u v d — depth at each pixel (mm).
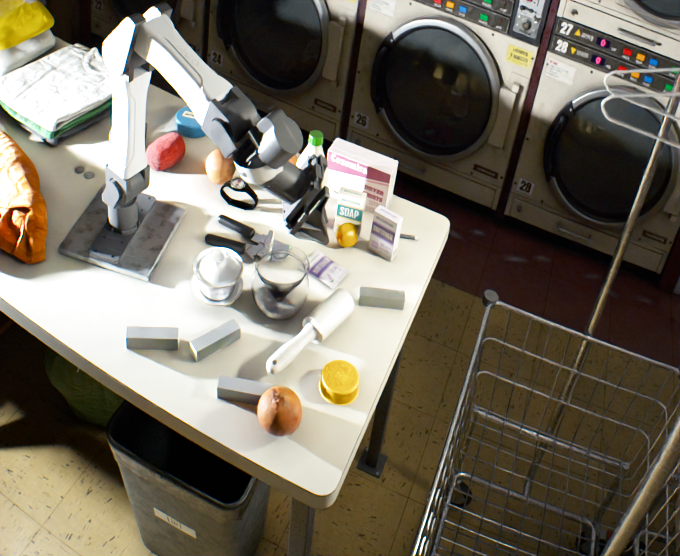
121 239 1176
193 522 1273
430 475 1890
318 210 1049
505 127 2863
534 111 2850
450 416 2102
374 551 1632
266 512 1534
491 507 1846
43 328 969
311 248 1360
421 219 1549
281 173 1019
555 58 2752
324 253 1359
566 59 2741
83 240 1151
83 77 1541
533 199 2988
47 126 1332
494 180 3006
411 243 1466
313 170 1059
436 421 2070
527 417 2178
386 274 1359
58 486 1463
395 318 1261
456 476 1749
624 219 2867
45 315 992
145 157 1159
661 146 1375
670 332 2735
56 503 1422
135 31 988
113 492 1517
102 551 1372
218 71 3201
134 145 1115
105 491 1509
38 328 972
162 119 1577
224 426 950
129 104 1070
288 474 917
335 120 3115
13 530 1309
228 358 1062
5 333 1779
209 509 1212
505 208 3063
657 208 2803
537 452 1753
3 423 1536
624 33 2601
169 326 1075
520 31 2729
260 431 964
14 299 991
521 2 2709
